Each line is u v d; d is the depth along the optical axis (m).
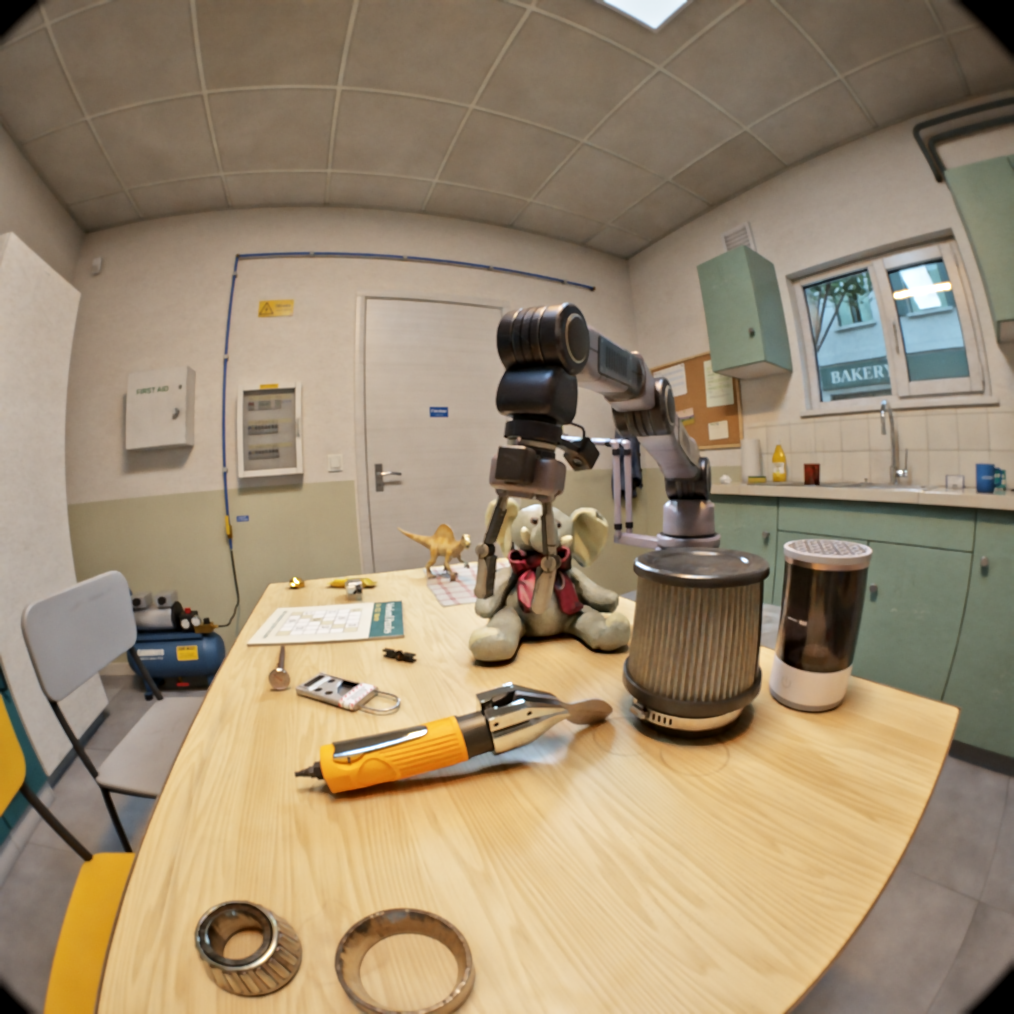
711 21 0.590
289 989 0.086
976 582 0.635
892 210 0.919
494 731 0.286
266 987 0.080
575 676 0.455
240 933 0.112
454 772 0.292
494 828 0.227
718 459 2.254
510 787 0.272
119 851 0.531
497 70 1.002
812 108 0.845
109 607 0.635
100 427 1.454
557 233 2.389
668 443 0.578
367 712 0.384
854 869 0.117
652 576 0.319
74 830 0.506
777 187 1.442
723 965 0.094
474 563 1.134
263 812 0.219
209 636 1.573
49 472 0.935
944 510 0.748
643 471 2.856
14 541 0.710
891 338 1.185
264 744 0.307
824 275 1.440
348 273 1.954
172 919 0.101
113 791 0.415
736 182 1.579
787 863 0.146
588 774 0.280
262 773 0.265
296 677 0.452
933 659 0.751
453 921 0.149
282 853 0.184
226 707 0.360
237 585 1.814
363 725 0.359
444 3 0.637
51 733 0.693
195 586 1.743
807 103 0.829
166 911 0.105
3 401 0.626
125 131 0.722
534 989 0.103
